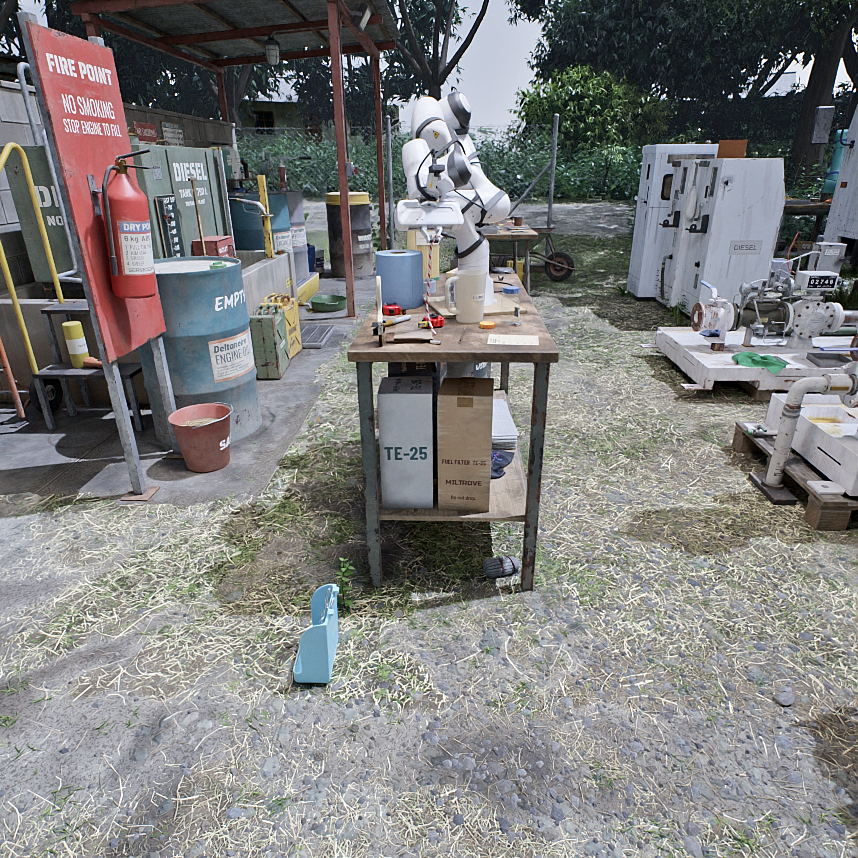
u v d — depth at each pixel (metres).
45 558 2.212
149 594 2.021
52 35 1.987
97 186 2.243
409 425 1.863
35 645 1.809
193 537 2.330
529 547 1.954
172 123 5.993
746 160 4.765
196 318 2.818
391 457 1.909
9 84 3.799
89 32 4.775
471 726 1.535
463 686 1.654
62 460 2.941
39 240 3.595
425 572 2.112
